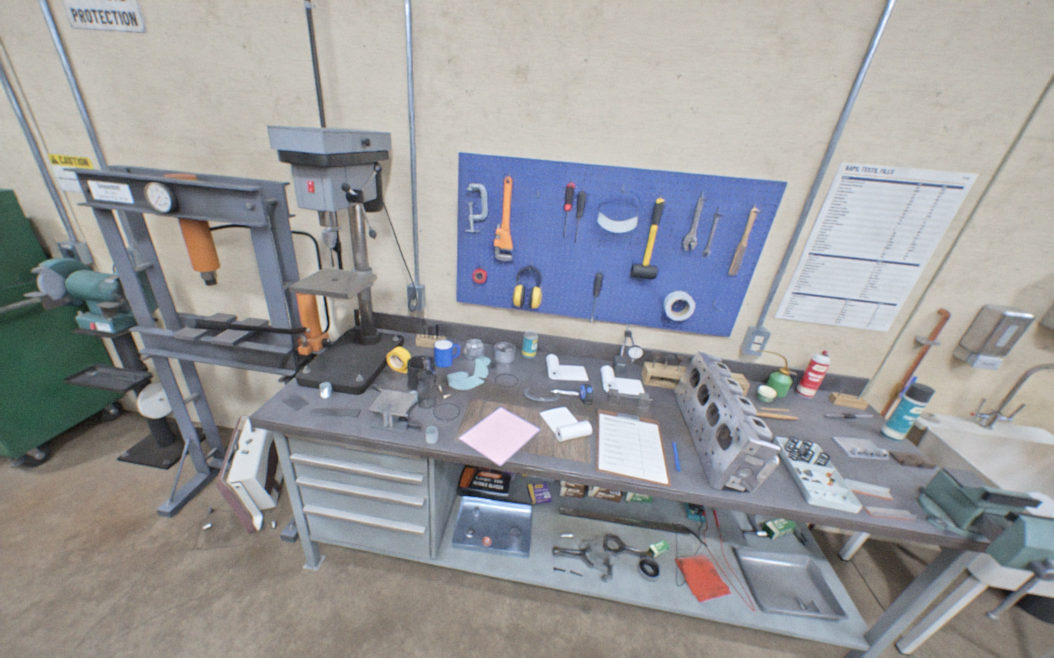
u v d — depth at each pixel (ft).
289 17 4.788
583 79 4.619
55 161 6.113
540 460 4.123
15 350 6.379
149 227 6.394
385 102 5.047
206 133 5.571
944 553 4.091
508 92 4.793
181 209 4.705
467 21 4.539
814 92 4.353
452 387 5.163
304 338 5.284
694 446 4.496
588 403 5.036
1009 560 3.237
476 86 4.815
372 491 4.772
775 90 4.396
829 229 4.921
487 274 5.796
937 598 6.124
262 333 5.900
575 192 5.111
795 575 5.518
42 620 4.991
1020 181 4.429
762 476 3.764
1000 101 4.154
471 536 5.640
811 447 4.414
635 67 4.494
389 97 5.014
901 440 4.817
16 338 6.372
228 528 6.271
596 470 4.049
